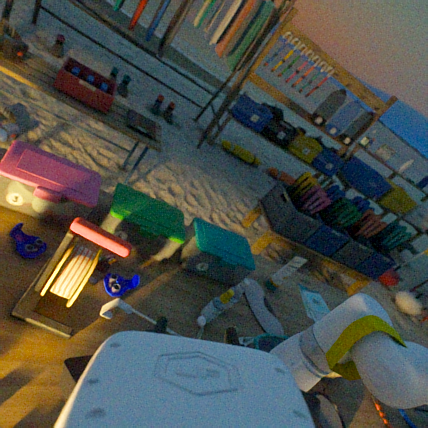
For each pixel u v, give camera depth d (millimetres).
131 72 4169
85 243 768
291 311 1060
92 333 623
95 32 4473
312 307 1144
